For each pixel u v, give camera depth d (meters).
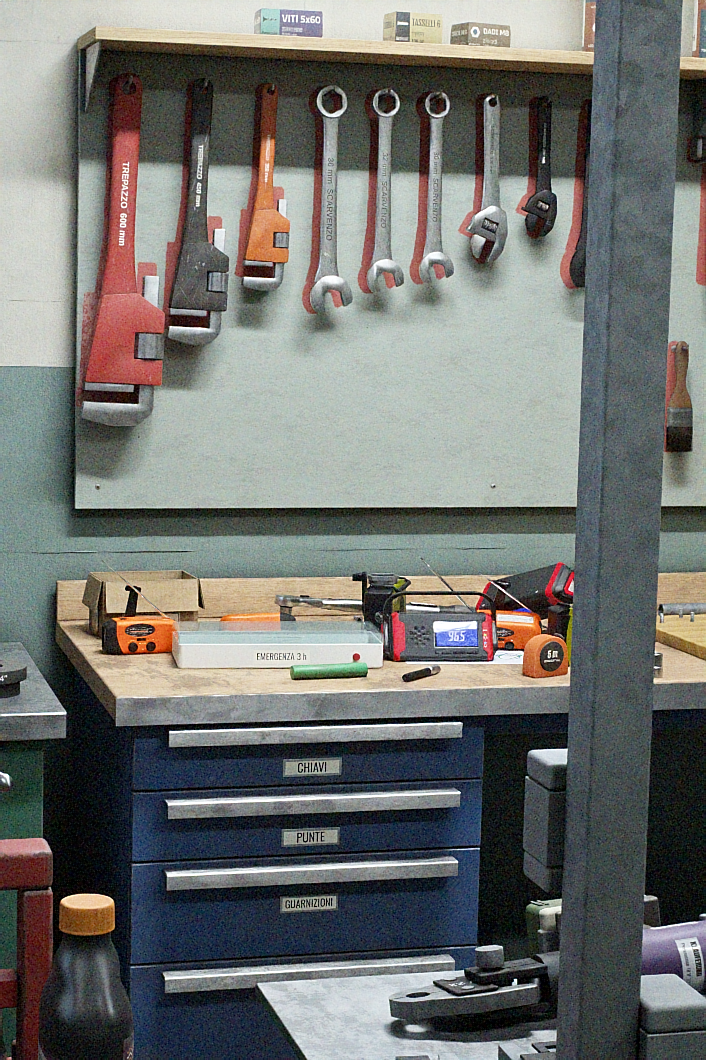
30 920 1.707
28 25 3.772
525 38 4.004
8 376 3.838
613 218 1.260
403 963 3.397
